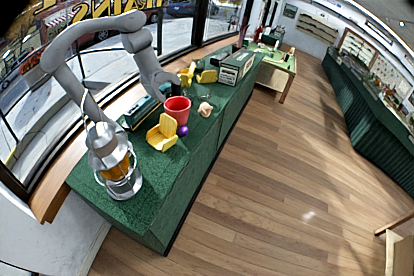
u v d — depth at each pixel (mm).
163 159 590
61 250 538
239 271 956
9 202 227
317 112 2076
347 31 3056
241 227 1104
